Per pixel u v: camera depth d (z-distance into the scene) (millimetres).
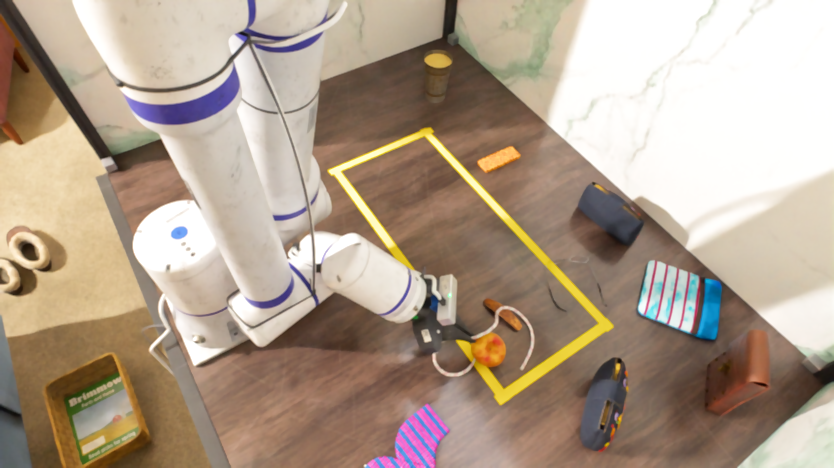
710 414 1062
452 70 1671
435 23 1710
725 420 1056
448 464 984
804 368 1130
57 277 2171
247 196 637
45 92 2816
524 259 1261
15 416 1644
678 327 1160
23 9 1050
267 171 815
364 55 1637
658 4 1079
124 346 2012
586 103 1375
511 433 1022
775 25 910
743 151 1062
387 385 1066
